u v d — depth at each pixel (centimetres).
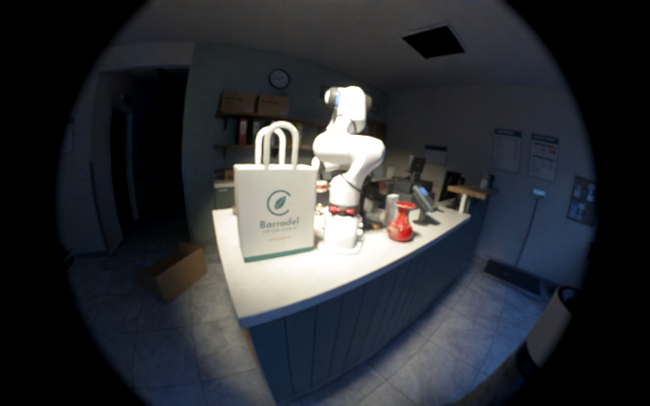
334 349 64.6
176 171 615.7
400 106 323.3
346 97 66.5
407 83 274.4
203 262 162.5
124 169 224.4
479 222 188.7
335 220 64.9
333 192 67.3
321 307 51.3
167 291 113.7
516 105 154.9
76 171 93.3
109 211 152.5
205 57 158.3
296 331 48.3
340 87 277.9
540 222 148.3
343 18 129.8
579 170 91.8
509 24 61.4
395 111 334.9
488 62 133.0
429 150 289.9
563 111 95.6
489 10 60.2
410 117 310.3
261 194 48.0
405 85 285.3
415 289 96.0
